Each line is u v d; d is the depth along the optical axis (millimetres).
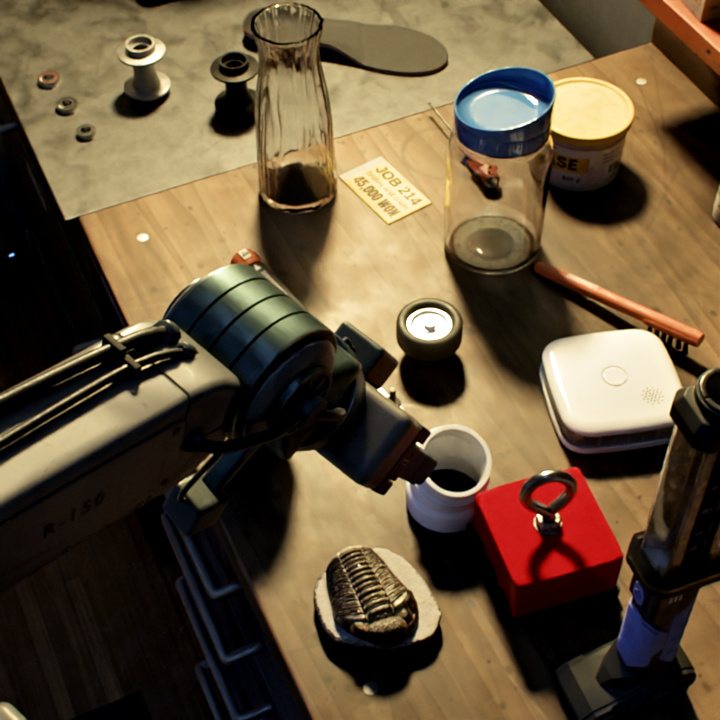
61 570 2083
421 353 1147
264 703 1375
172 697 1936
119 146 1544
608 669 936
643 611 863
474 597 1022
